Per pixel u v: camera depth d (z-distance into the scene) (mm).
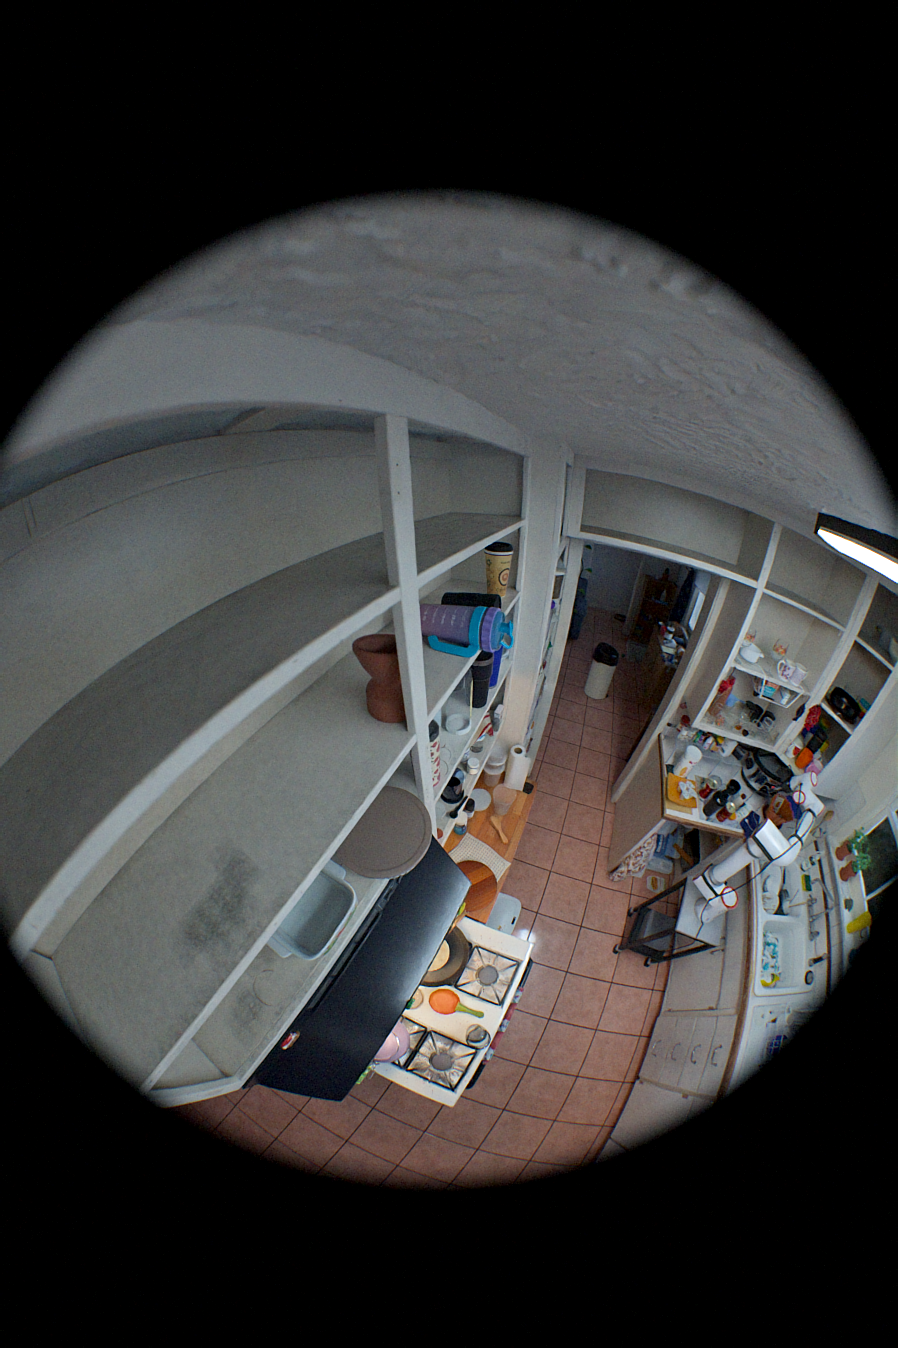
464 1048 623
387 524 308
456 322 127
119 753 150
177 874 293
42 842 80
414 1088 487
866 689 613
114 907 222
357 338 140
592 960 1376
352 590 352
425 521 800
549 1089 718
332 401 173
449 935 967
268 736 513
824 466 113
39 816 93
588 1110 523
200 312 53
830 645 697
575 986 1259
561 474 742
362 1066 314
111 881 252
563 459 711
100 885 234
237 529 379
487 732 1172
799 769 919
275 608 329
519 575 976
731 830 1120
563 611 1670
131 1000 130
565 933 1565
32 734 158
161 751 154
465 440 738
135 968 168
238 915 267
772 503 554
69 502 139
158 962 188
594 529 1223
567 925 1607
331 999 407
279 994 348
